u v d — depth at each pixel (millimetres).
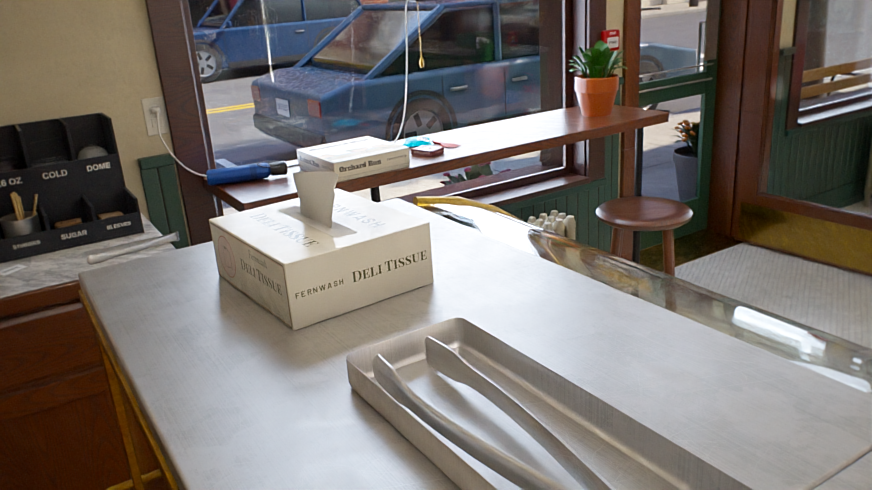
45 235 1908
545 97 3467
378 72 6400
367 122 6393
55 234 1921
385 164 2302
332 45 7576
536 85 7285
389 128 6519
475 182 3385
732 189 4169
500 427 461
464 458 434
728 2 3931
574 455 398
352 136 6349
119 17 2184
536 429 434
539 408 478
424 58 6649
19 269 1811
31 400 1758
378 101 6398
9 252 1873
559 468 420
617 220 2597
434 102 6694
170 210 2393
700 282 3692
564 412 472
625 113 2955
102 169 2081
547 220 3124
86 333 1787
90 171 2066
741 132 4048
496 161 6342
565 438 446
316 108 6219
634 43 3294
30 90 2108
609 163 3417
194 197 2417
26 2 2050
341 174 2223
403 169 2328
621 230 2658
